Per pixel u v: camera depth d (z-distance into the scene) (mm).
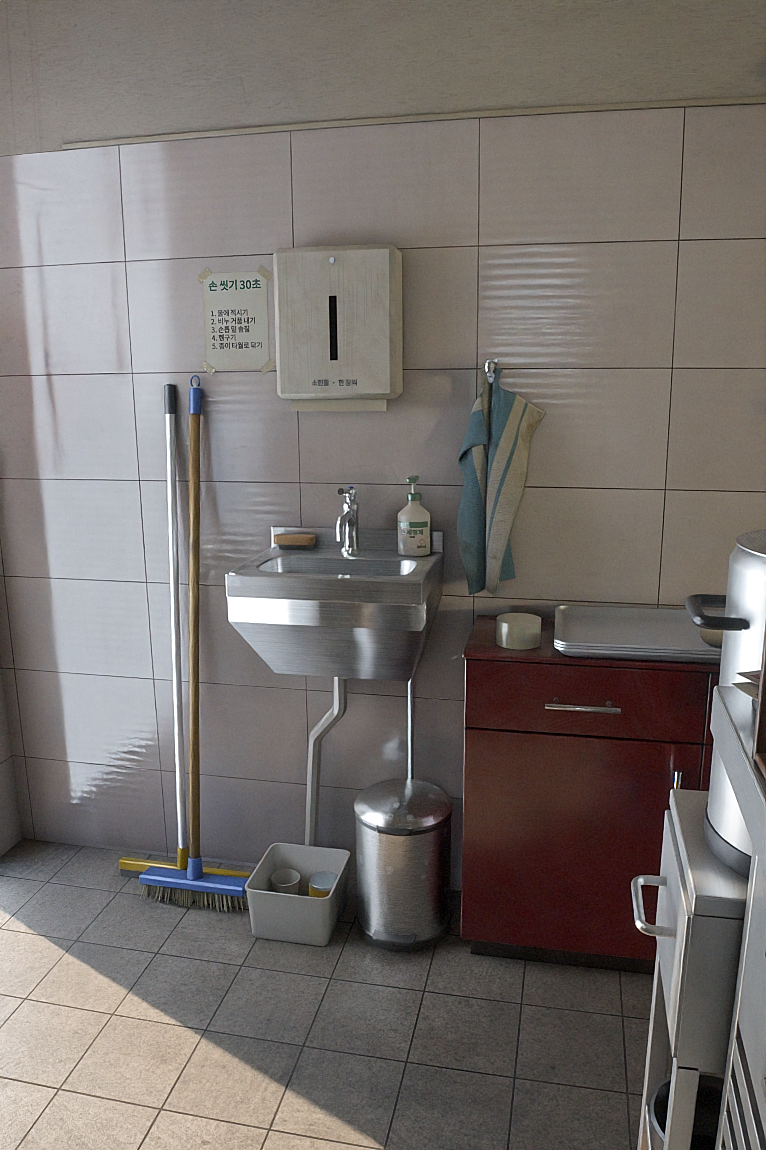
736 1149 724
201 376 1996
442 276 1835
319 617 1744
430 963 1884
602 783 1719
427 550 1914
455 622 2000
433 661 2033
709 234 1709
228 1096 1529
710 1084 976
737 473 1799
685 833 861
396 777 2120
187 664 2171
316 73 1795
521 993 1786
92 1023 1707
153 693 2211
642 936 1775
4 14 1902
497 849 1799
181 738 2126
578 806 1740
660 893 962
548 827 1764
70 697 2267
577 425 1846
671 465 1823
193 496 2001
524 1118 1476
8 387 2106
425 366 1885
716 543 1839
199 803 2077
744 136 1655
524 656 1691
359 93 1786
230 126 1856
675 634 1766
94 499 2124
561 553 1914
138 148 1908
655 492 1843
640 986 1799
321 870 2120
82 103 1911
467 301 1836
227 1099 1523
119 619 2184
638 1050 1624
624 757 1697
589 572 1910
